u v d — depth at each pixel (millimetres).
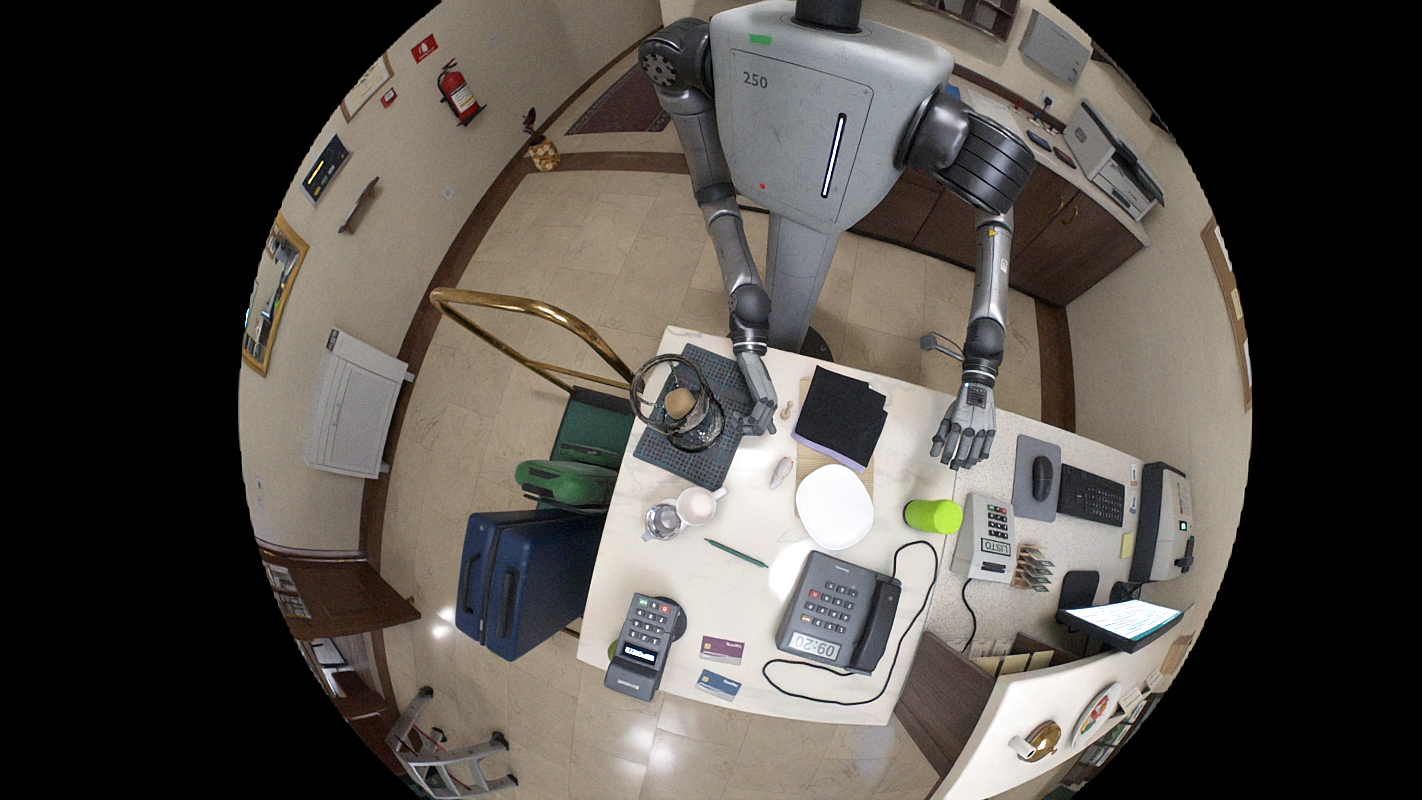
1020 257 1352
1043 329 1587
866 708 553
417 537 1333
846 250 1685
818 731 1139
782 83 279
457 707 1080
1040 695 275
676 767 1084
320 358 890
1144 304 879
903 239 1573
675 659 589
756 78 288
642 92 2133
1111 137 515
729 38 250
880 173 342
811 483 662
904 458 681
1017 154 224
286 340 580
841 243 1697
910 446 687
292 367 667
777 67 262
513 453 1448
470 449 1452
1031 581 562
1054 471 660
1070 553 612
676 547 645
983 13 502
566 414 1304
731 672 582
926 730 417
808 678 577
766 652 593
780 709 559
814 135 328
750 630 605
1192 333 550
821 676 577
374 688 963
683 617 607
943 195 1223
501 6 738
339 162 485
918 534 643
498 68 1235
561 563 836
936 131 253
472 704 1103
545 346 1574
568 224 1764
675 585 627
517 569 659
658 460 682
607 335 1581
